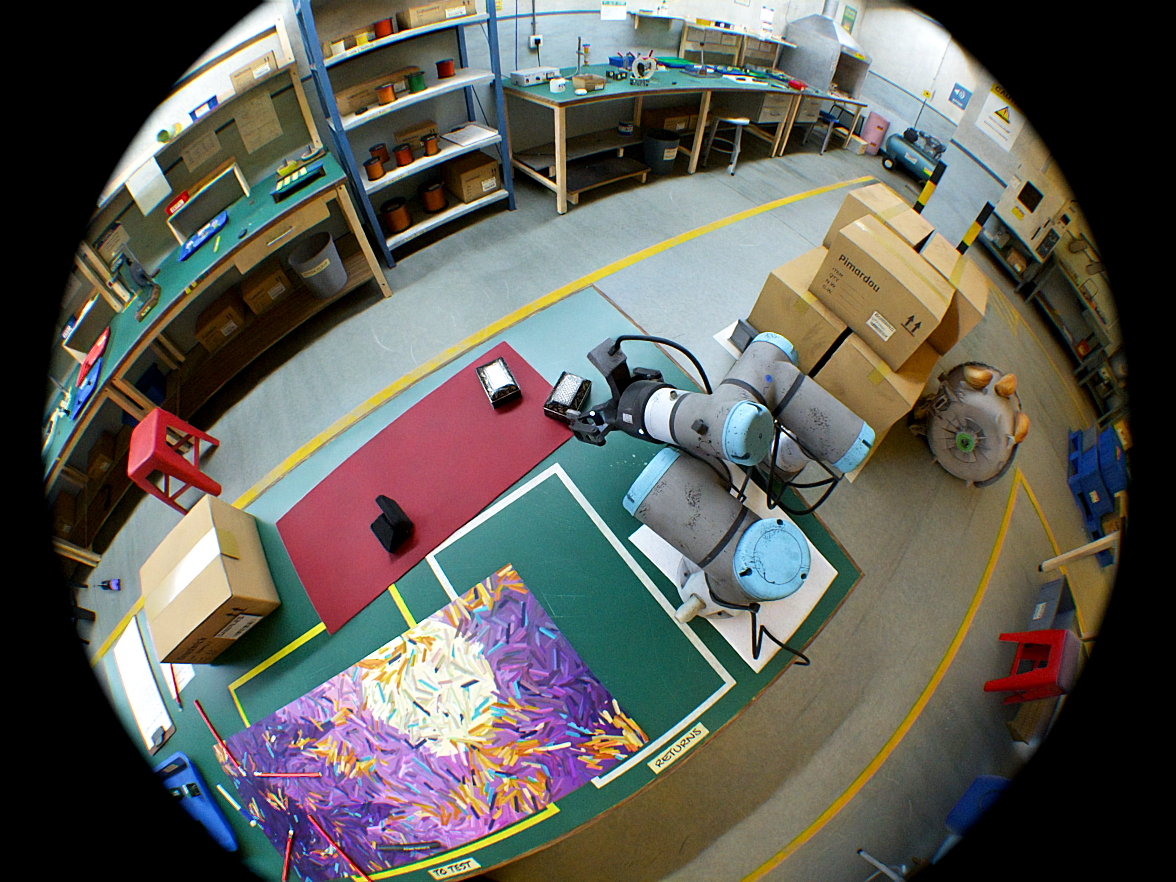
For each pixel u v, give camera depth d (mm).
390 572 550
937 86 1894
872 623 1175
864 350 1174
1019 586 1153
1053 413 1693
